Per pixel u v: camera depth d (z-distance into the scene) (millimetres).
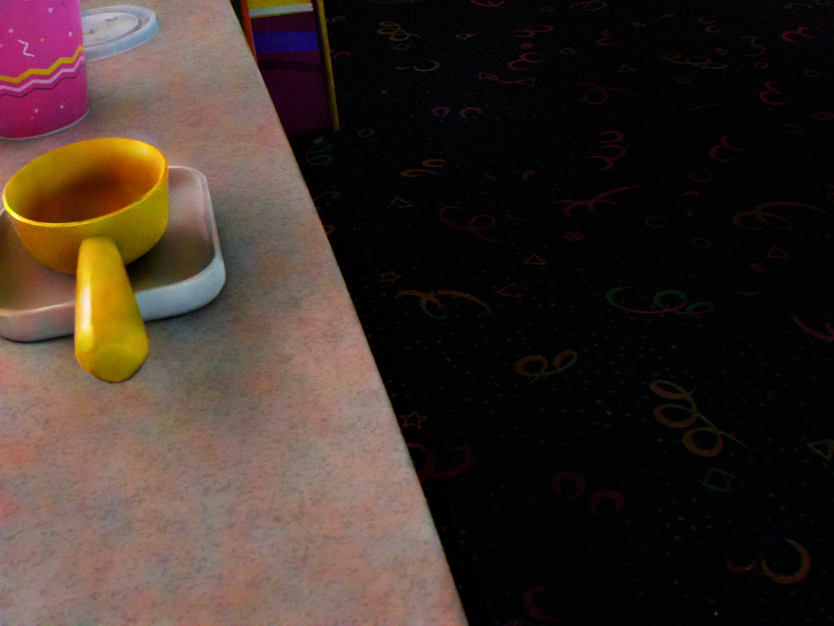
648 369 1501
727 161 1970
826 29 2435
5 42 539
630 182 1987
